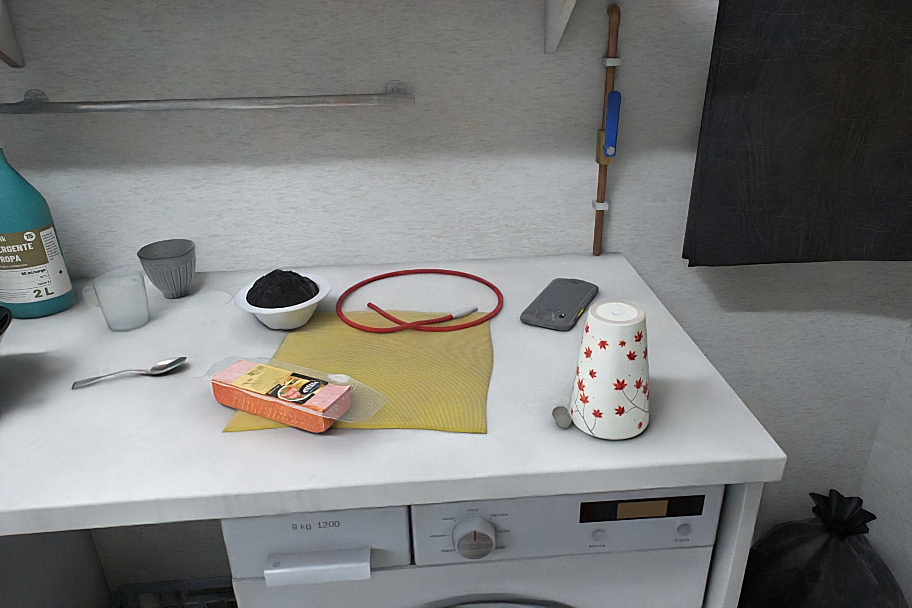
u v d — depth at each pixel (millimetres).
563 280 1094
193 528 1461
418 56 1078
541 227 1219
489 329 977
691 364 881
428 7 1049
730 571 823
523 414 787
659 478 712
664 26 1087
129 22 1029
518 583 848
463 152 1150
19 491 689
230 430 770
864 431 1479
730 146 1089
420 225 1201
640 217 1225
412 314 1027
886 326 1366
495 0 1051
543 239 1230
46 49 1037
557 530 809
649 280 1282
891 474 1445
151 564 1495
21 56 1034
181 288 1091
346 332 980
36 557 1240
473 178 1171
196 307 1070
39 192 1015
